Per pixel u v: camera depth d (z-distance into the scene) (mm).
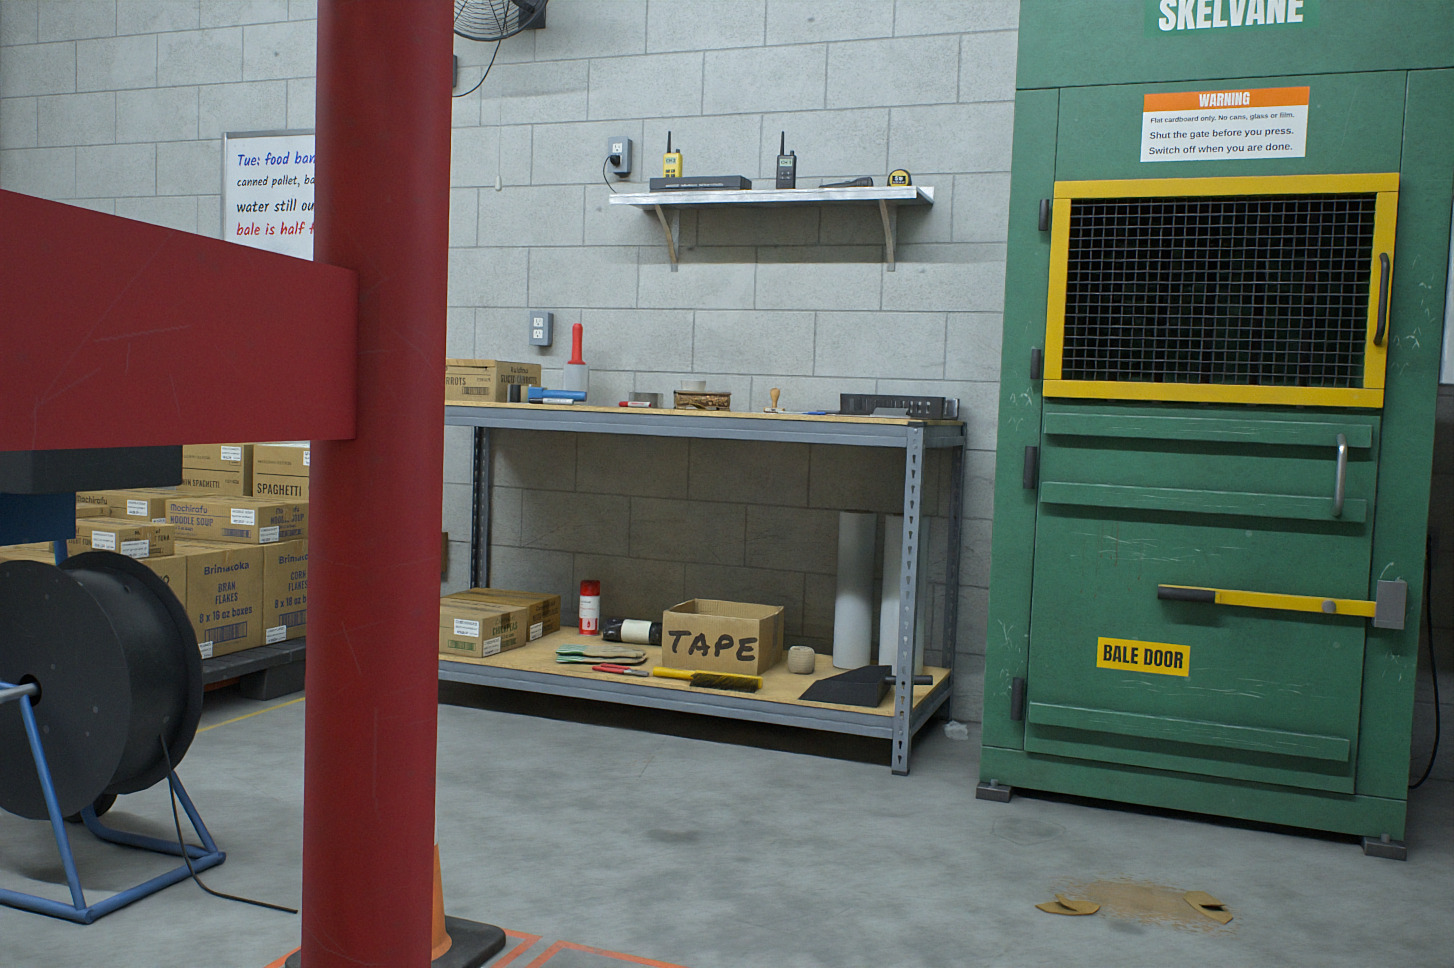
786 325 3828
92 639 2134
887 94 3685
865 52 3702
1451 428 3211
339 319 214
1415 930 2267
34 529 2358
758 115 3828
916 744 3409
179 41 4602
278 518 3755
